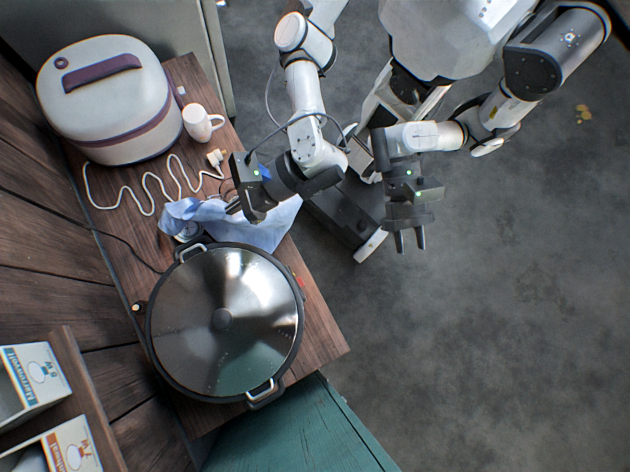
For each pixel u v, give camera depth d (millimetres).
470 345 1902
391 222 897
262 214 869
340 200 1813
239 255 939
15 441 465
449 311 1931
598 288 2018
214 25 1392
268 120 2083
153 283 1155
